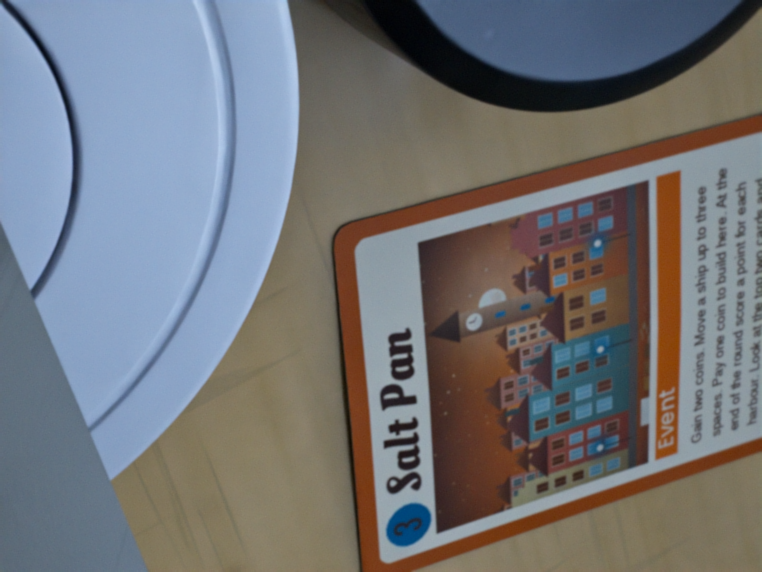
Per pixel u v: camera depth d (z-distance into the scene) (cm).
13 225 18.9
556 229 26.6
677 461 29.6
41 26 18.2
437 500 27.6
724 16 22.9
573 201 26.5
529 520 28.7
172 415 21.2
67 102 18.9
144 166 19.4
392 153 24.8
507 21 21.5
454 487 27.7
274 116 20.2
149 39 18.9
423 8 20.9
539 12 21.6
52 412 12.0
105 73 18.8
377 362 26.0
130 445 21.1
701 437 29.6
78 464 12.3
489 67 21.6
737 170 27.6
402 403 26.5
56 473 11.9
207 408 25.2
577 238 26.8
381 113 24.5
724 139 27.3
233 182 20.2
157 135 19.4
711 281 28.3
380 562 27.7
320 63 23.8
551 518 28.9
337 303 25.4
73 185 19.3
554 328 27.2
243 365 25.2
